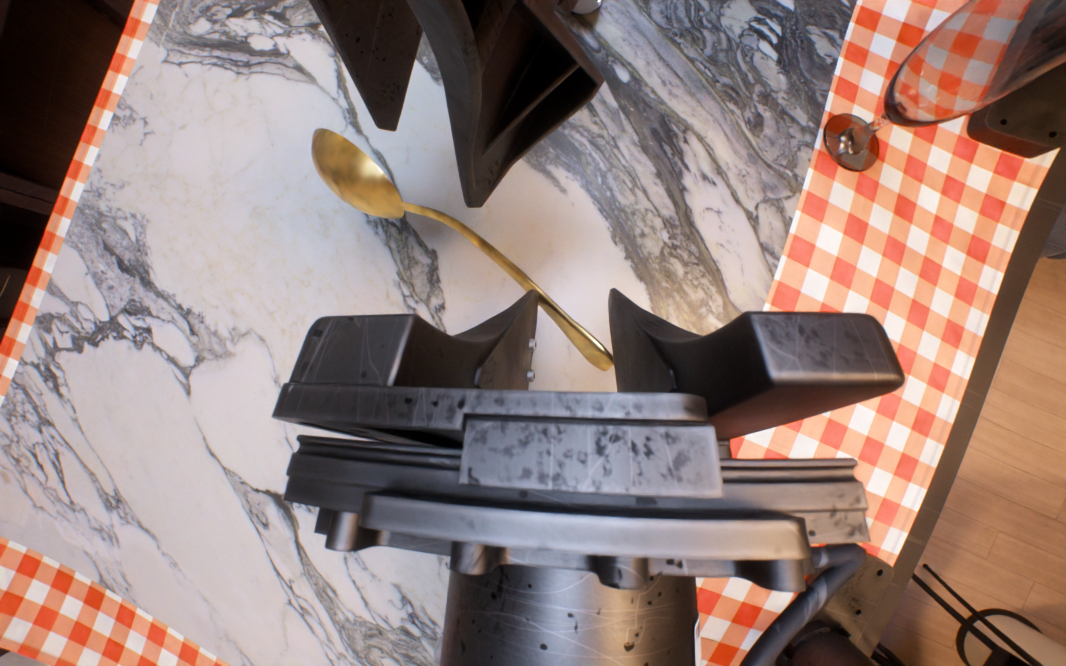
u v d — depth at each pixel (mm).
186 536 240
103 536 245
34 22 303
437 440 62
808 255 217
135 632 244
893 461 213
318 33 236
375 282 232
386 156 232
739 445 220
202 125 241
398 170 231
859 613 204
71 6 314
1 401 252
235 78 240
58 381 248
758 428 58
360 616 232
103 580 245
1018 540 1018
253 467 236
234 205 238
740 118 219
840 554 59
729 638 219
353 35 105
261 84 238
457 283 229
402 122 232
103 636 246
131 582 244
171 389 241
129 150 245
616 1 224
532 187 227
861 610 204
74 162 249
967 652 1003
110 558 245
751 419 50
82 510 246
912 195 213
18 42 300
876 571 203
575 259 225
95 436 246
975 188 210
